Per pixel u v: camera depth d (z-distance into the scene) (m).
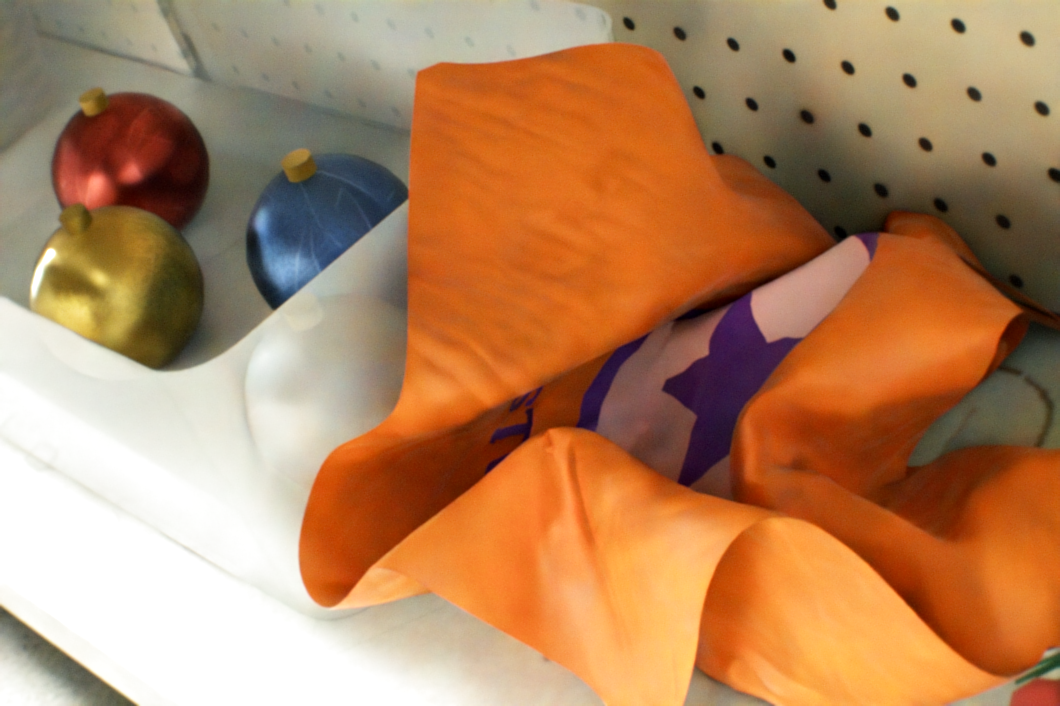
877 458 0.569
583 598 0.562
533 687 0.589
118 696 0.845
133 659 0.656
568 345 0.573
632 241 0.588
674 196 0.594
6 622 0.910
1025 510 0.511
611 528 0.527
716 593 0.526
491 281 0.583
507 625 0.553
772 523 0.494
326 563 0.579
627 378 0.649
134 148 0.816
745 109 0.692
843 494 0.532
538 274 0.584
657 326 0.598
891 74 0.624
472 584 0.544
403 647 0.621
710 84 0.696
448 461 0.609
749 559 0.514
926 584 0.506
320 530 0.578
